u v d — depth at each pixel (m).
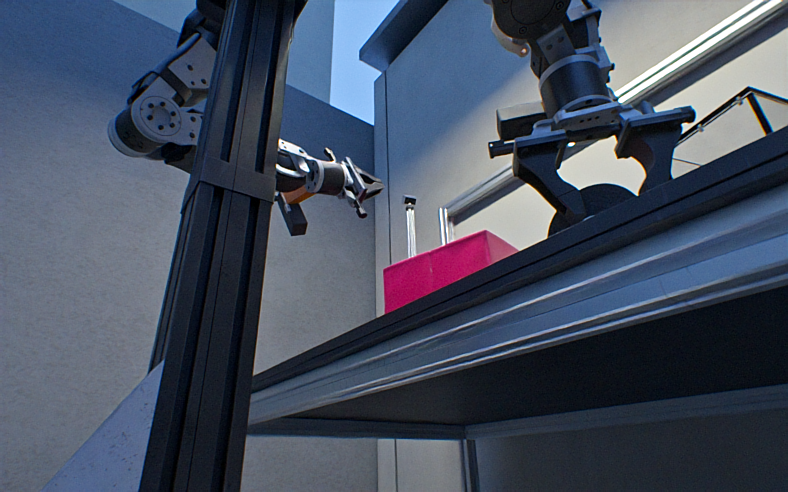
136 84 0.578
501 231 1.378
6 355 1.216
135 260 1.502
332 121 2.330
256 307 0.346
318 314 1.844
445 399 0.783
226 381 0.322
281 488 1.504
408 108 2.235
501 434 1.140
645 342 0.458
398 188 2.118
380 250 2.095
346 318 1.918
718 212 0.221
